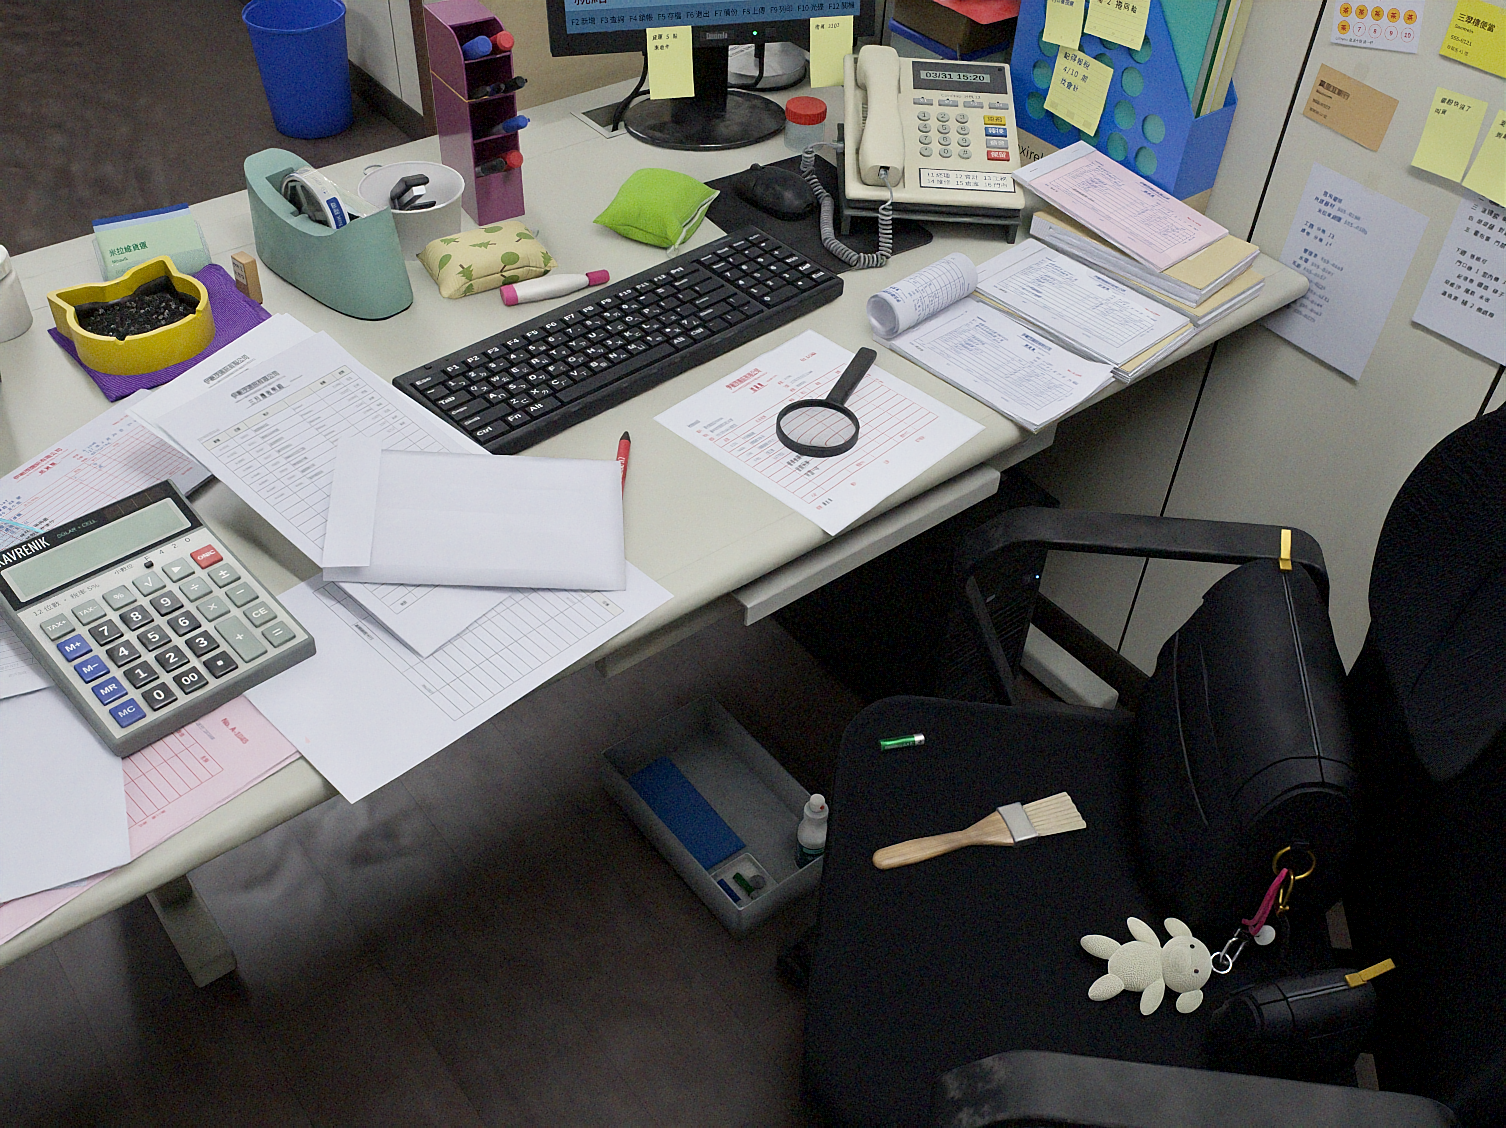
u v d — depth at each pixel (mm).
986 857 1254
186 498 1106
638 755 1899
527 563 1097
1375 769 1250
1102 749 1352
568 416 1241
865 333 1385
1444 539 1002
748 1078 1594
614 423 1264
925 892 1225
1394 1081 1128
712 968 1694
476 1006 1646
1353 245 1450
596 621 1081
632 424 1264
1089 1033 1133
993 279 1430
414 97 3126
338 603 1084
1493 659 974
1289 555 1187
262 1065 1583
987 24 1620
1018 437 1289
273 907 1733
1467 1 1262
